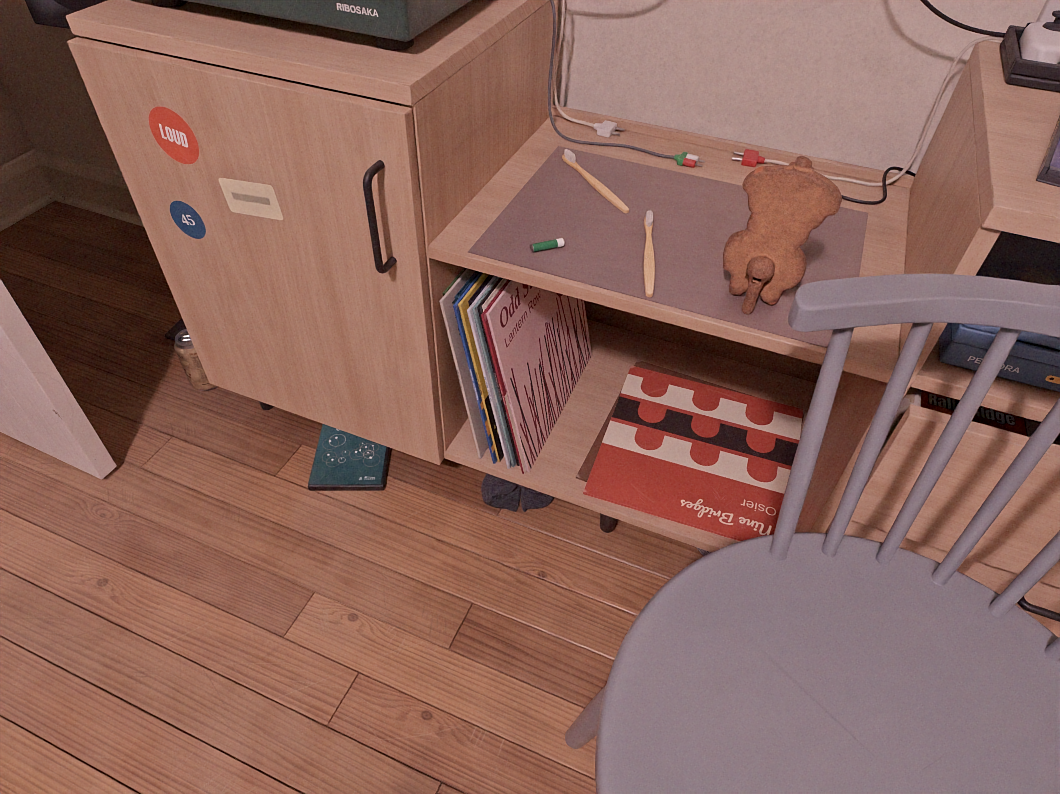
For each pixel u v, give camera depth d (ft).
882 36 3.141
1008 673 1.961
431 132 2.641
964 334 2.333
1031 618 2.085
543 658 3.436
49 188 6.236
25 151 6.018
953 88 3.166
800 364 4.244
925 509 2.622
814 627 2.034
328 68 2.496
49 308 5.214
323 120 2.594
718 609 2.061
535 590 3.691
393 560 3.796
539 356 3.658
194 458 4.254
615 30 3.569
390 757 3.123
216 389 4.668
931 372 2.425
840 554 2.213
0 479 4.109
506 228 2.989
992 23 2.959
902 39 3.120
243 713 3.219
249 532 3.898
